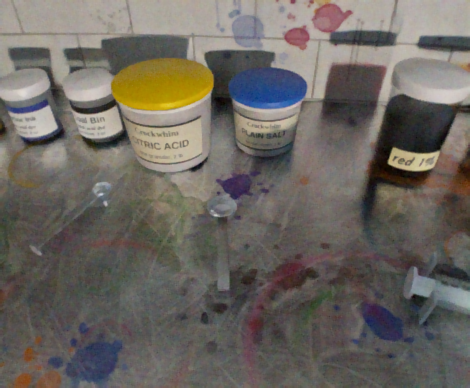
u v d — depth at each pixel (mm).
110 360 322
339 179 490
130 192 482
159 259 401
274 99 465
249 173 504
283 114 479
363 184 481
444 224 427
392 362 314
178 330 341
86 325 346
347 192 471
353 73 604
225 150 545
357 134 565
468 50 550
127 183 495
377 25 549
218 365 317
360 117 600
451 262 388
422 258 393
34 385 307
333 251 403
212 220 440
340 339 331
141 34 614
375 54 578
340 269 385
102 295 370
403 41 558
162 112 435
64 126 603
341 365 314
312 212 447
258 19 568
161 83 461
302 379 306
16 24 629
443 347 321
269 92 479
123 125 586
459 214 438
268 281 377
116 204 466
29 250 415
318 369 312
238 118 504
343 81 615
